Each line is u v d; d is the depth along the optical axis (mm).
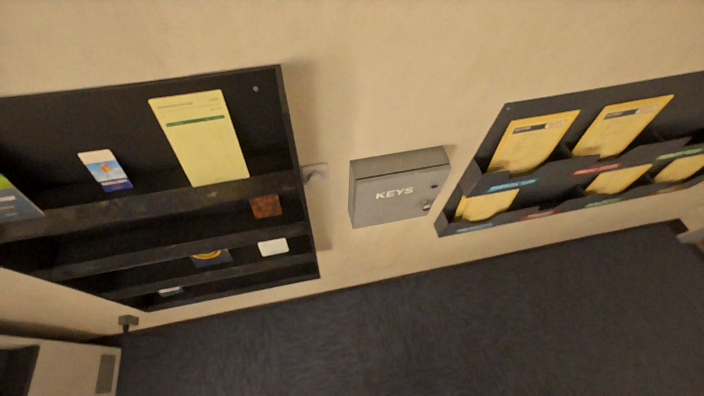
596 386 1977
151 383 1973
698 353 2076
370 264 1840
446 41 628
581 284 2287
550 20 637
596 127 992
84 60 518
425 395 1947
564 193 1486
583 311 2195
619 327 2147
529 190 1367
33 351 1470
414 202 1044
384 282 2289
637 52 772
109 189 732
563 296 2244
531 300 2230
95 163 687
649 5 660
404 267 2055
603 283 2291
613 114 961
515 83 773
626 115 977
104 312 1614
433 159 913
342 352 2064
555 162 1026
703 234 2305
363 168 896
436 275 2316
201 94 602
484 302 2222
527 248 2311
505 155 1015
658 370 2025
